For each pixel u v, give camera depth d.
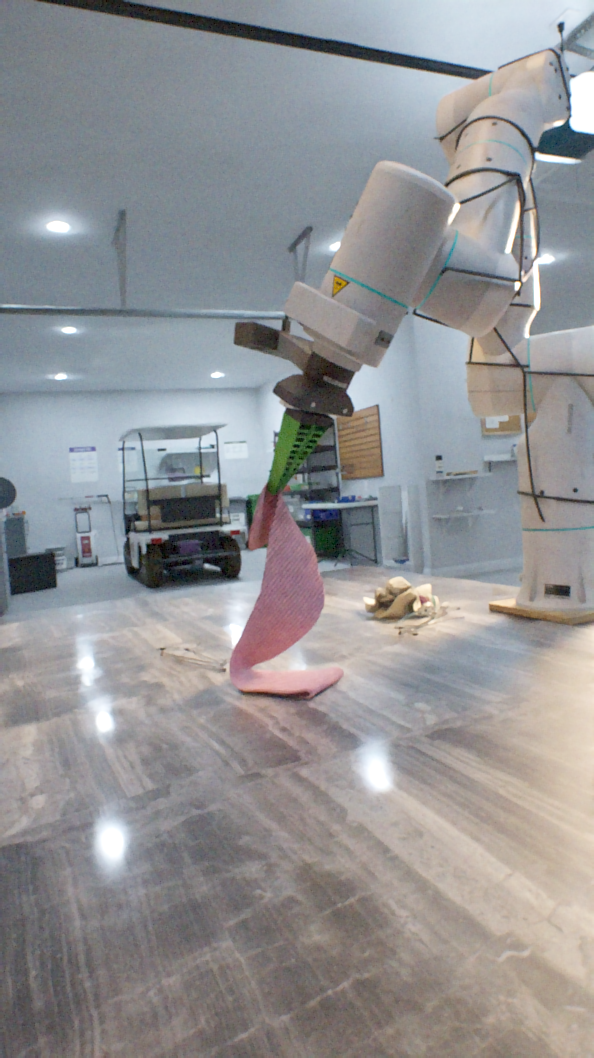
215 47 2.763
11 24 2.537
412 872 0.383
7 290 5.558
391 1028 0.274
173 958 0.326
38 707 0.761
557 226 5.123
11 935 0.354
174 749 0.600
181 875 0.398
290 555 0.808
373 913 0.349
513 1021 0.273
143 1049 0.274
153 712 0.710
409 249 0.674
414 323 6.165
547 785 0.475
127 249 4.877
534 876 0.370
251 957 0.323
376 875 0.383
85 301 6.027
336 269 0.702
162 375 9.881
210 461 11.404
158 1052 0.271
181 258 5.148
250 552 10.692
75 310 4.433
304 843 0.423
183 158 3.641
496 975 0.299
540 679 0.718
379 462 7.824
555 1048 0.259
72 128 3.266
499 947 0.317
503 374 1.028
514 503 6.586
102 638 1.128
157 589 7.102
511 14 2.712
